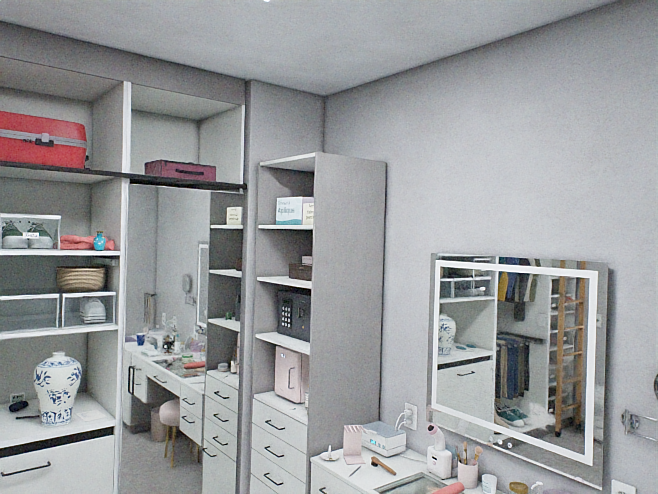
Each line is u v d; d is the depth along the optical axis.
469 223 2.471
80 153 2.590
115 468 2.678
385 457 2.635
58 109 3.002
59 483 2.525
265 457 2.947
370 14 2.128
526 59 2.255
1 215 2.381
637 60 1.913
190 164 2.990
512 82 2.305
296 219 2.937
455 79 2.549
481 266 2.372
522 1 1.986
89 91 2.865
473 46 2.447
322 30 2.304
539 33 2.211
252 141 3.060
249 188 3.056
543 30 2.197
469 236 2.470
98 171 2.535
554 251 2.142
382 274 2.895
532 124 2.227
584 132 2.055
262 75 2.972
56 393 2.531
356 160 2.758
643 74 1.896
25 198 2.916
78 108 3.064
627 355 1.923
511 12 2.081
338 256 2.703
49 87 2.816
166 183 2.929
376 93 2.988
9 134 2.408
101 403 2.875
